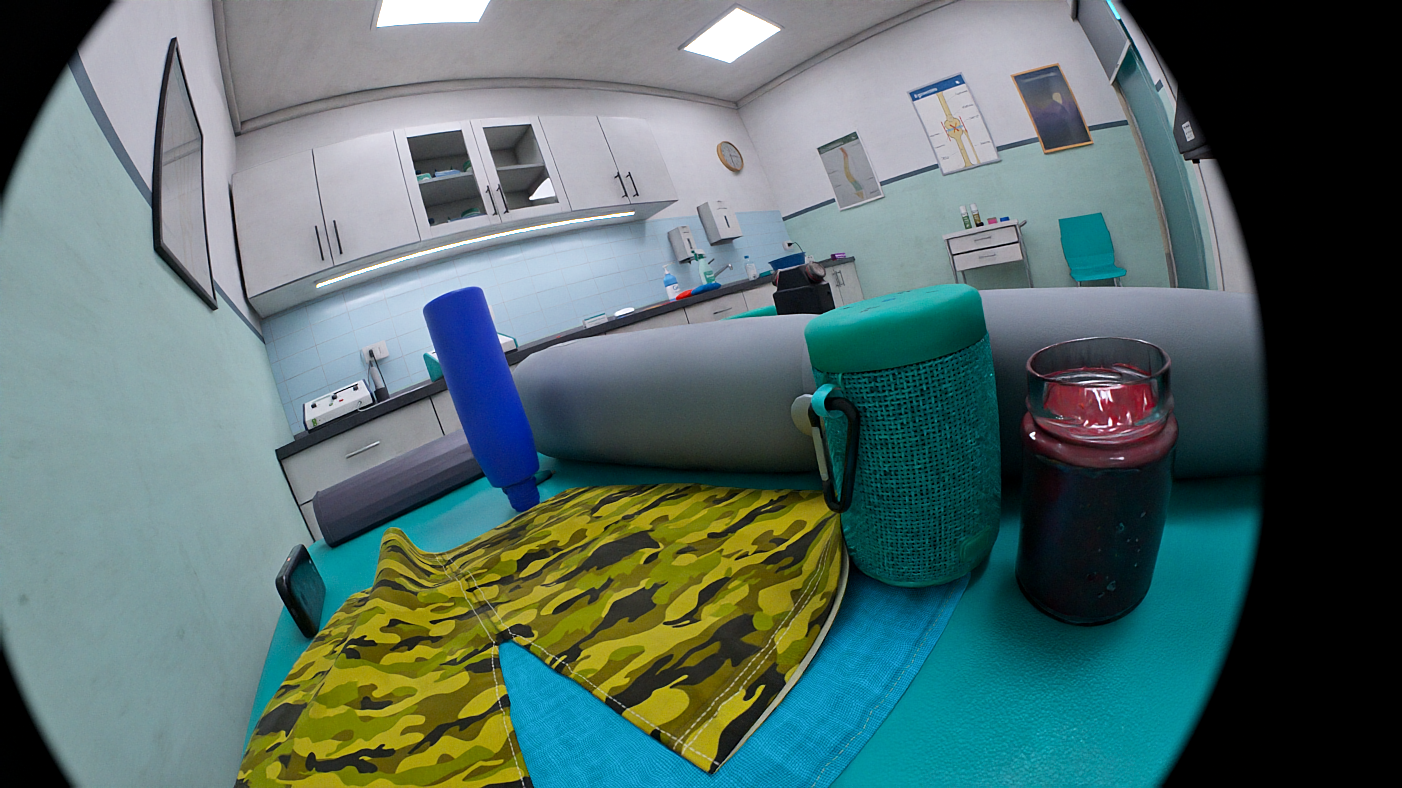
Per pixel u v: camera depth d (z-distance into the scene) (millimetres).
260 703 190
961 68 1770
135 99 260
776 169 3519
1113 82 798
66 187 139
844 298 3161
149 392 379
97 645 129
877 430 132
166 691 193
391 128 1869
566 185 2092
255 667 411
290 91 1380
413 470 609
